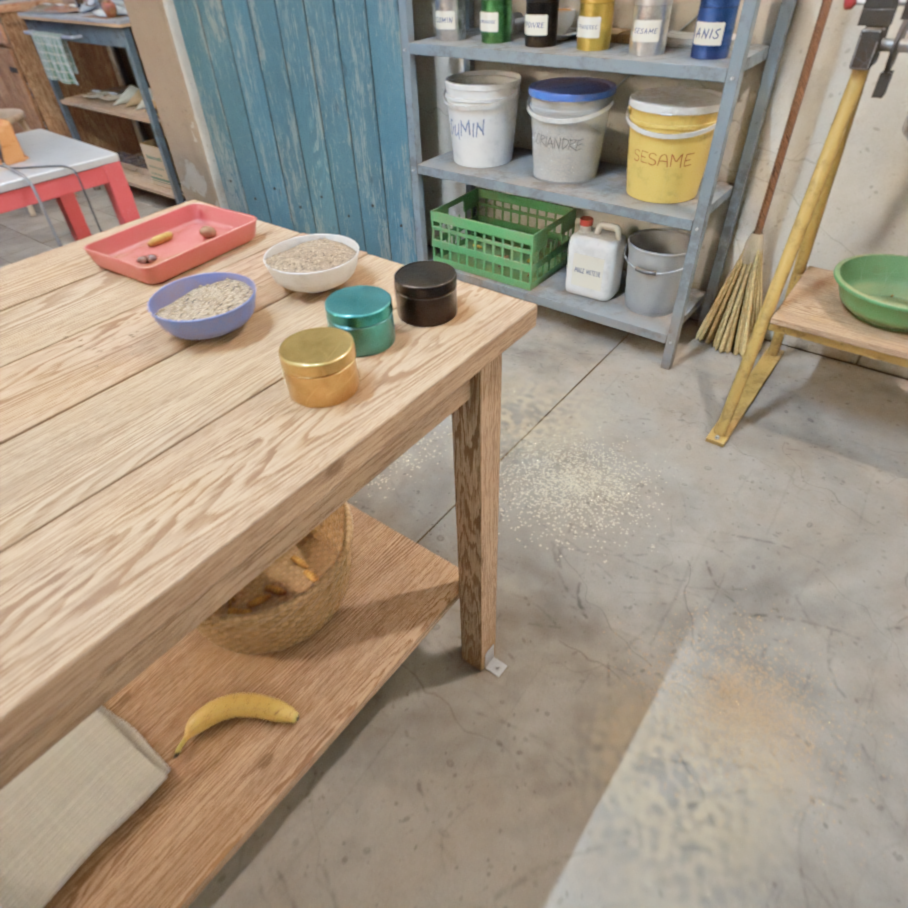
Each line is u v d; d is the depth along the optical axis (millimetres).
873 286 1592
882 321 1433
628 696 1172
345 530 1026
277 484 519
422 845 997
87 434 581
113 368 666
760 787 1043
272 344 692
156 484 524
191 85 2585
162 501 508
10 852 801
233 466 538
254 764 890
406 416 603
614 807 1029
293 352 583
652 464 1654
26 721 389
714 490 1573
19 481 534
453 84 1951
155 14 2434
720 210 1963
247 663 1012
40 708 393
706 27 1489
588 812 1024
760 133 1776
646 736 1114
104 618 424
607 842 991
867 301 1412
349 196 2486
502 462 1683
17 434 586
